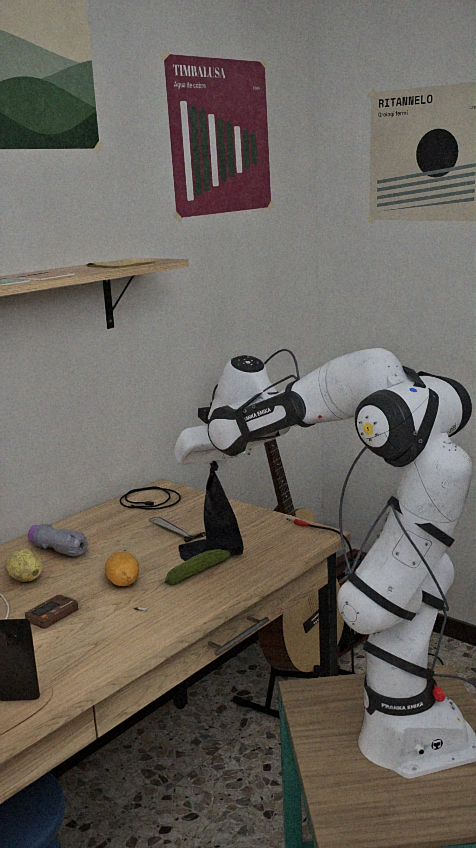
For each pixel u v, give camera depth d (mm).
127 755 2405
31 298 2033
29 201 1987
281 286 2782
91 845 2083
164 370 2421
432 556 1351
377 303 2799
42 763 1417
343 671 2728
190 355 2495
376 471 2976
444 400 1316
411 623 1464
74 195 2084
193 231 2425
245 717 2548
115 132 2152
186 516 2172
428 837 1331
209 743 2439
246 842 2068
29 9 1908
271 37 2554
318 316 2972
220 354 2599
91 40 2051
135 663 1517
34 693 1417
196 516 2169
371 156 2676
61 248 2078
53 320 2093
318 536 2012
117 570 1774
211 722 2533
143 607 1716
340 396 1400
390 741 1477
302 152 2758
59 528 2136
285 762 1780
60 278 1849
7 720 1372
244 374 1625
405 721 1467
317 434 3083
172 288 2395
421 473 1295
